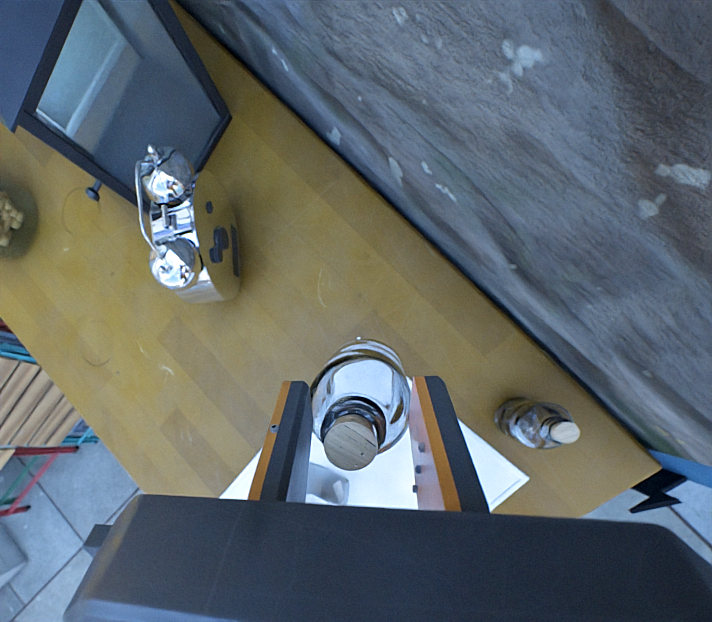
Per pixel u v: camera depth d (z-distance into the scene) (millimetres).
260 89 388
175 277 304
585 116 147
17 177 502
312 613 53
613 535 53
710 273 156
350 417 105
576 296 245
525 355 343
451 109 204
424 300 364
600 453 335
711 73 108
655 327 208
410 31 185
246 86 392
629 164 148
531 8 133
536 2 130
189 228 305
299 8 245
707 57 106
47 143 279
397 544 58
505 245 266
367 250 375
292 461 94
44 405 1171
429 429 92
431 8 166
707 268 155
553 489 350
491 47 157
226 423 450
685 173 134
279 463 91
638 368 251
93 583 64
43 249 504
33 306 522
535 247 240
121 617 60
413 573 54
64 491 1721
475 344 355
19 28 229
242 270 419
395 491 395
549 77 147
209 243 330
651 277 183
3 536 1844
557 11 127
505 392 352
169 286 311
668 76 116
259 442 439
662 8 106
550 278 253
